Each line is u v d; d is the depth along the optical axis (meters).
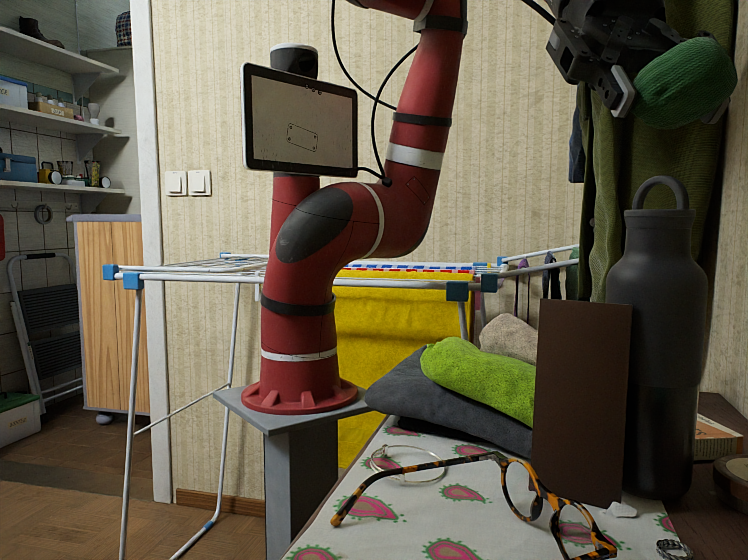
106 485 2.193
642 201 0.468
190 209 1.920
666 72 0.393
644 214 0.436
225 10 1.810
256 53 1.797
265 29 1.781
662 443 0.439
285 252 0.901
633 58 0.454
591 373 0.446
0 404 2.617
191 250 1.935
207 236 1.913
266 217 1.848
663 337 0.428
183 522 1.930
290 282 0.914
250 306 1.898
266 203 1.842
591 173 0.876
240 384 1.939
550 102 1.580
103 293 2.708
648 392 0.437
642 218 0.438
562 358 0.458
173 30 1.866
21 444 2.612
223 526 1.903
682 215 0.428
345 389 1.031
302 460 0.985
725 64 0.380
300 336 0.946
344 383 1.039
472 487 0.477
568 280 1.357
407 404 0.583
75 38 3.255
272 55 0.941
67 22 3.199
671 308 0.424
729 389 0.714
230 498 1.981
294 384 0.953
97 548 1.784
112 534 1.862
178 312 1.975
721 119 0.746
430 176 1.019
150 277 1.321
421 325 1.285
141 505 2.047
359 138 1.736
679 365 0.430
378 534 0.406
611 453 0.438
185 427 2.017
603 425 0.441
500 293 1.671
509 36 1.590
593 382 0.445
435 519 0.426
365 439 1.351
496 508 0.443
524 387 0.531
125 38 3.342
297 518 0.989
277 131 0.912
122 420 2.911
